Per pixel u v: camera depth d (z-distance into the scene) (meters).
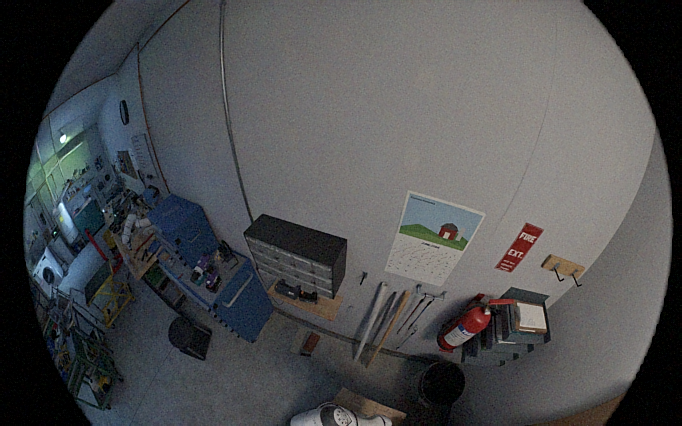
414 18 0.295
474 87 0.361
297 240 0.844
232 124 0.686
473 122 0.421
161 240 1.071
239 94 0.586
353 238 0.852
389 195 0.665
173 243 0.996
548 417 0.246
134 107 0.828
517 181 0.456
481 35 0.258
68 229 1.309
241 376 1.381
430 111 0.452
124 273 1.878
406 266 0.842
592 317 0.323
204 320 1.745
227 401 1.144
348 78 0.465
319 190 0.755
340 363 1.616
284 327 1.854
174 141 0.889
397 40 0.353
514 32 0.203
